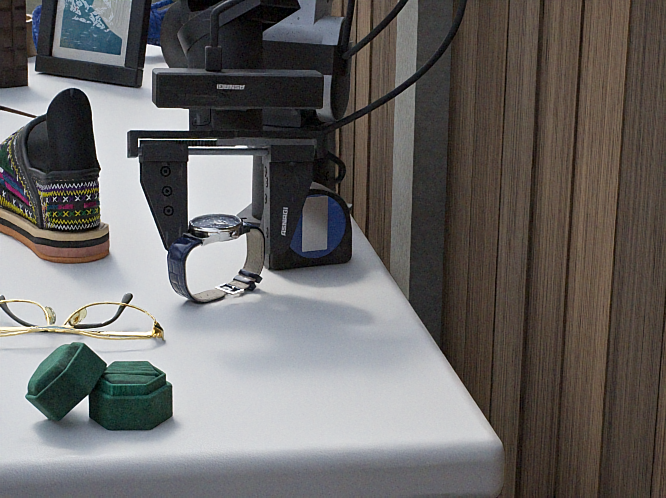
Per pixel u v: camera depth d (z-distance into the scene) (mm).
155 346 1214
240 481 1037
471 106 1487
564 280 1227
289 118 1491
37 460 1022
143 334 1230
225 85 1249
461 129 1526
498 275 1415
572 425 1224
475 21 1464
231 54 1296
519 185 1337
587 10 1164
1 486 1013
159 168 1301
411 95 1579
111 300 1311
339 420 1087
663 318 1036
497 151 1403
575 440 1218
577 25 1180
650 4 1043
